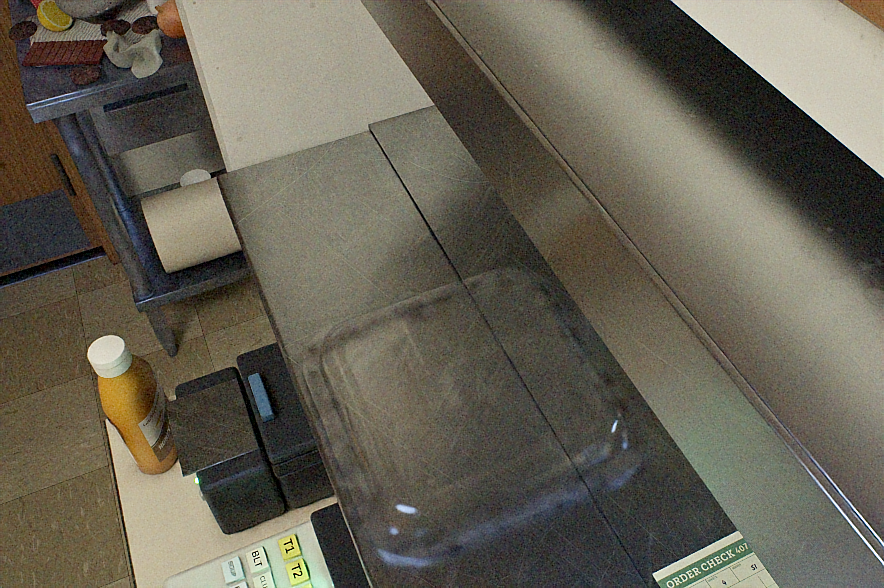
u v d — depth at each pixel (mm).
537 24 429
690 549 618
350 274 814
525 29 427
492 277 803
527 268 808
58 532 1972
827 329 294
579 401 707
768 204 336
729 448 300
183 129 1813
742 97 382
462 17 437
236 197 895
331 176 910
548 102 386
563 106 384
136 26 1752
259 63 862
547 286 792
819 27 311
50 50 1721
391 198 882
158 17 1702
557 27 427
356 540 636
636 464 666
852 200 335
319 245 842
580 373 725
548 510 644
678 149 360
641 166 354
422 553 626
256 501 925
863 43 295
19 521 1996
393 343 756
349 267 820
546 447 679
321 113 933
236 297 2428
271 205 884
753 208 335
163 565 942
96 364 886
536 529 634
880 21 239
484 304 781
